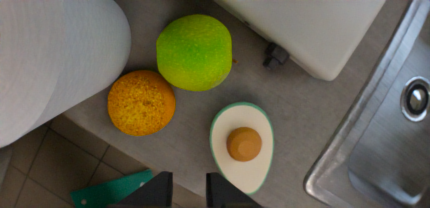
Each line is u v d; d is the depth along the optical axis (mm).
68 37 162
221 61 324
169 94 375
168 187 153
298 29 337
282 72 406
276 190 431
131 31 381
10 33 153
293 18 334
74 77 190
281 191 432
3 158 1153
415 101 591
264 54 400
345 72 414
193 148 411
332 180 434
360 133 427
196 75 323
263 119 382
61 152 1292
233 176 389
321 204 441
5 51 154
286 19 334
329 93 416
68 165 1304
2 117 159
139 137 402
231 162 386
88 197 1321
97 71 248
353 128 425
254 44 397
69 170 1307
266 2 329
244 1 327
